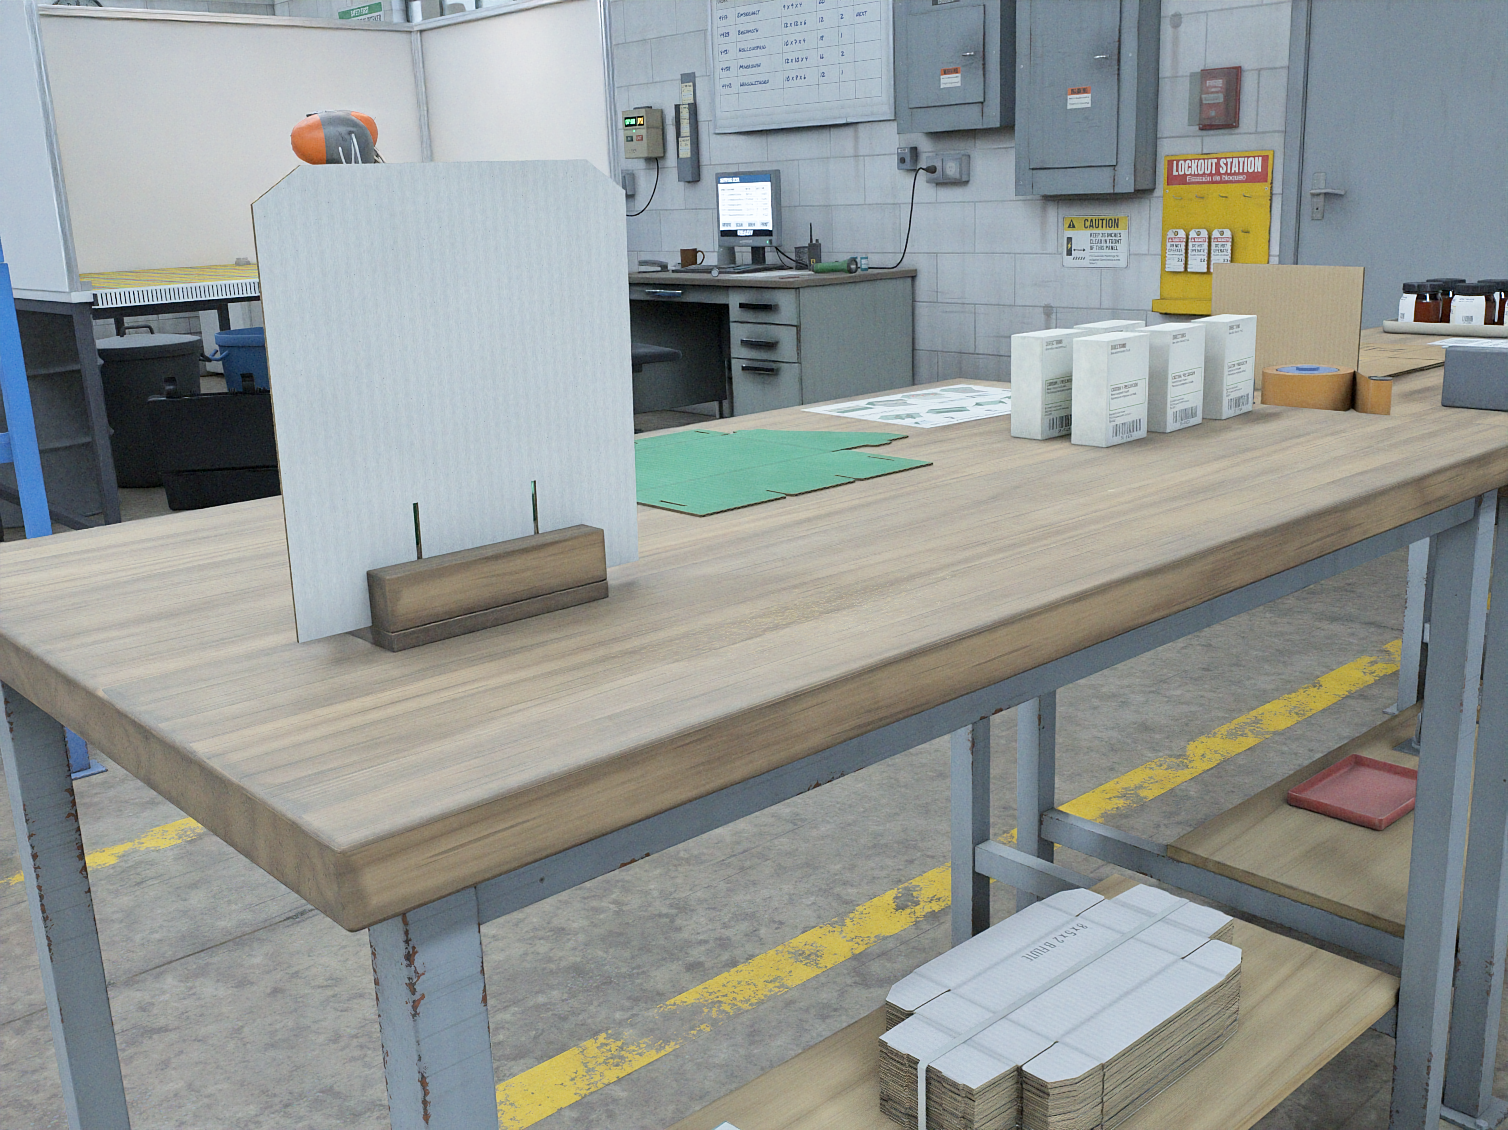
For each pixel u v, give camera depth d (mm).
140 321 9701
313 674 838
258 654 880
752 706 762
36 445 2816
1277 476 1272
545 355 934
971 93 5592
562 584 947
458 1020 704
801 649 848
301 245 811
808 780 851
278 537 1190
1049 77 5321
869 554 1060
